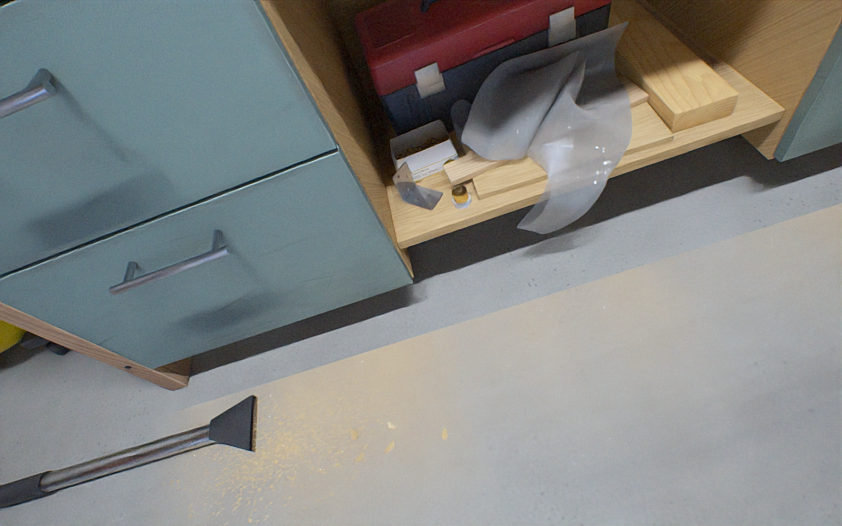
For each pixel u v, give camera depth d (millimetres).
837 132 622
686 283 692
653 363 640
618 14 782
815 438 537
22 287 560
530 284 772
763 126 659
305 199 532
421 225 683
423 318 796
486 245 847
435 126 743
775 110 612
